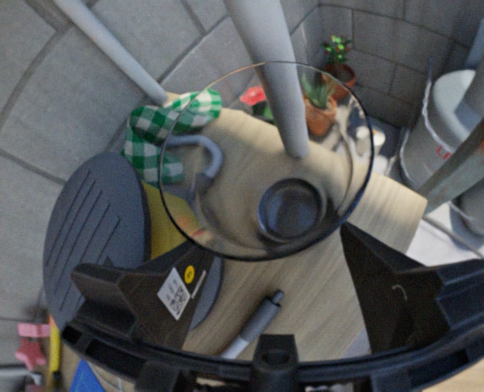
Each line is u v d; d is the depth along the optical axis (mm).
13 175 210
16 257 243
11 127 183
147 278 66
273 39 92
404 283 52
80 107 265
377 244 79
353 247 93
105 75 272
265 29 87
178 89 398
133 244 114
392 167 811
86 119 283
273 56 103
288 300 174
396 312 53
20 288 258
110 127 325
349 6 523
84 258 129
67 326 58
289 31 561
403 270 57
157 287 71
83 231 140
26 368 258
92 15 185
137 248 114
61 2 140
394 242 154
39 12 137
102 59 254
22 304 264
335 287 162
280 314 171
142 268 79
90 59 239
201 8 326
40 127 224
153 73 338
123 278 55
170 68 363
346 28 624
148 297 65
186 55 370
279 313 172
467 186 167
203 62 407
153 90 327
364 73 771
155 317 68
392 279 59
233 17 85
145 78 303
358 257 88
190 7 311
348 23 597
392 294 58
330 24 655
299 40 625
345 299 155
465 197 544
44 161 250
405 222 155
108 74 275
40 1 126
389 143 891
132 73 283
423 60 493
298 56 669
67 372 233
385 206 168
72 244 139
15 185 217
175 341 78
